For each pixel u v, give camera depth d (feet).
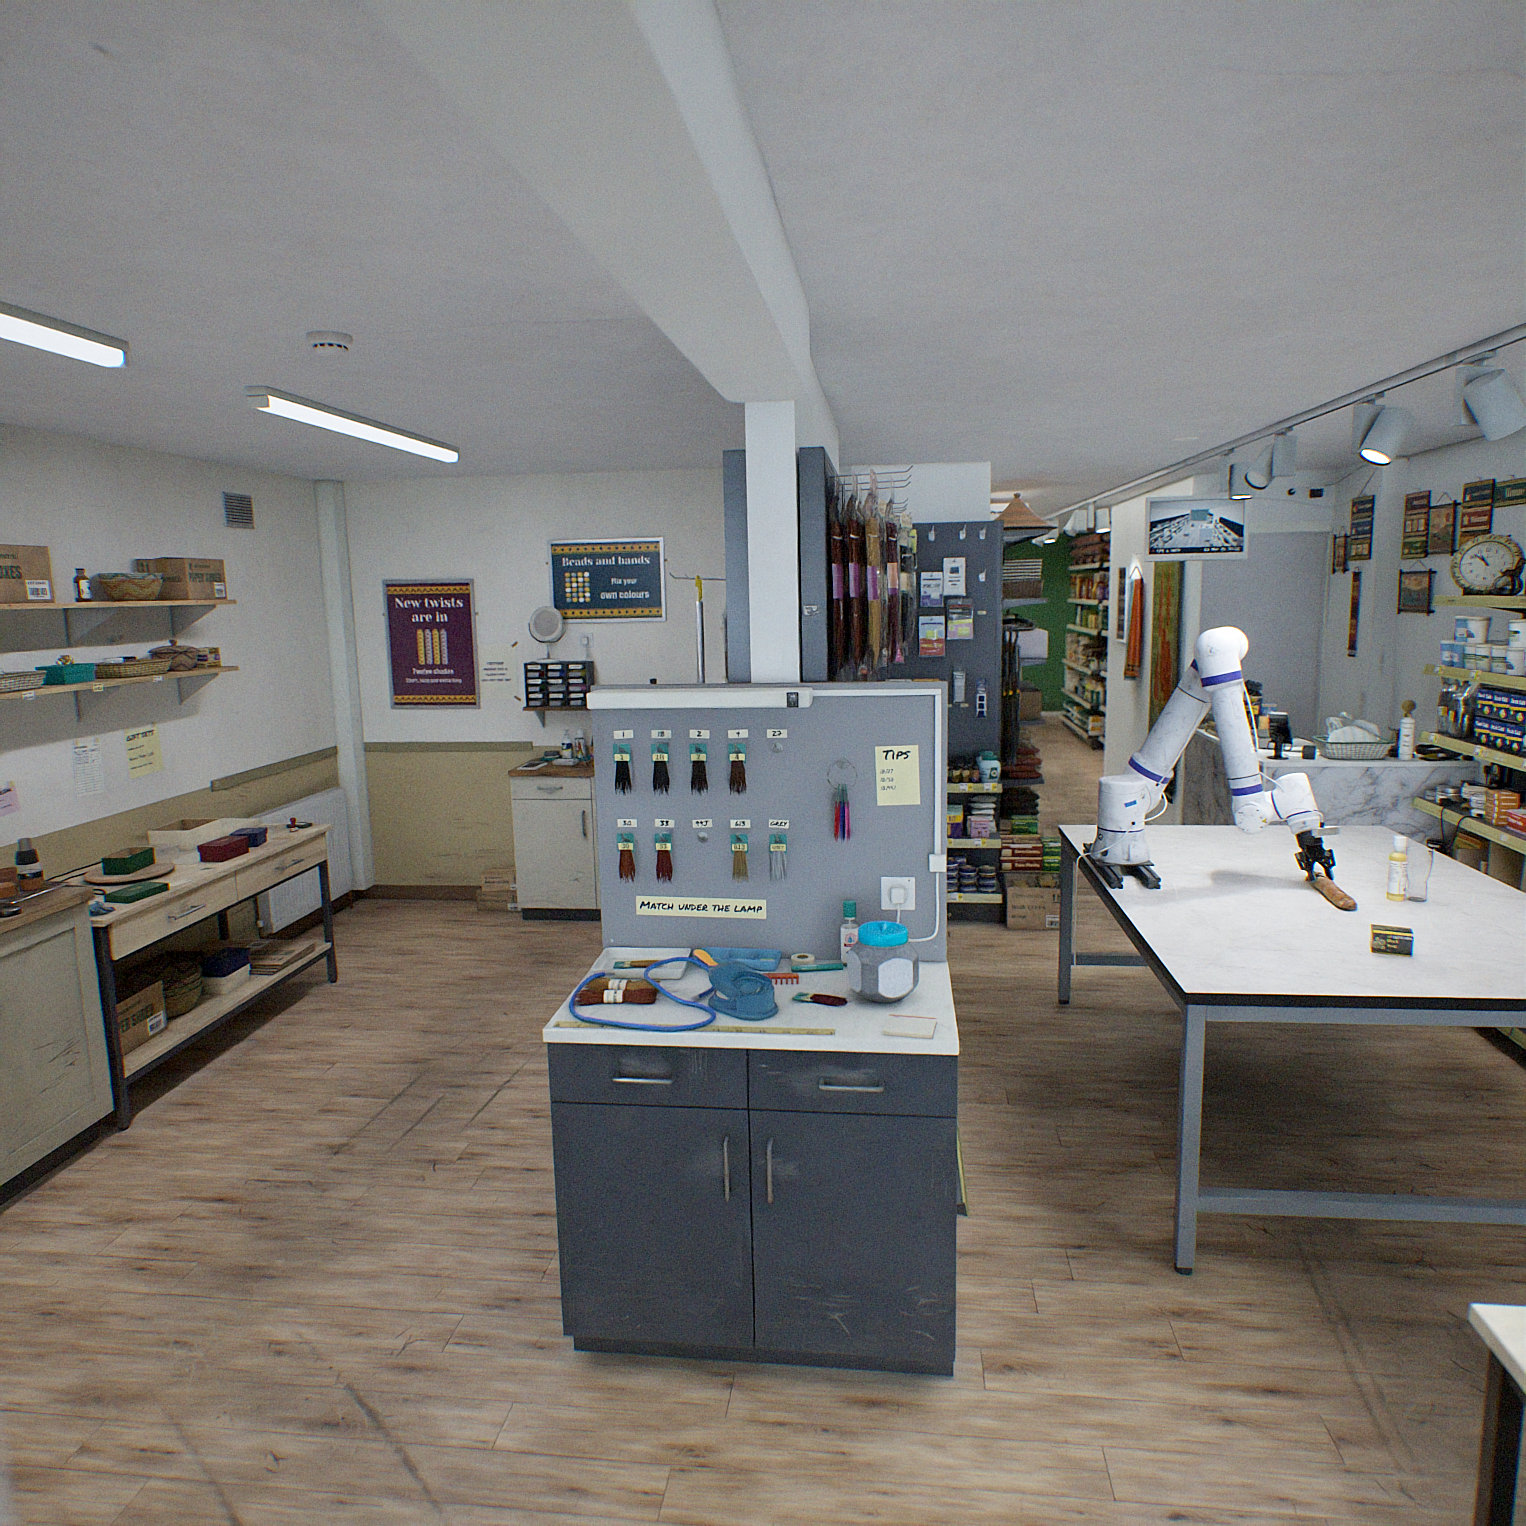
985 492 18.877
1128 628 26.956
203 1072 13.478
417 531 19.846
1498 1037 13.667
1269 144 5.374
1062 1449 7.318
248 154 5.224
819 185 5.789
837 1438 7.455
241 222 6.160
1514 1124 11.502
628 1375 8.100
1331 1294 8.840
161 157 5.237
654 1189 7.825
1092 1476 7.091
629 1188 7.848
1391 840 13.569
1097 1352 8.234
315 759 19.482
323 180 5.569
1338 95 4.845
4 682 11.903
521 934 18.683
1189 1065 8.840
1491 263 7.519
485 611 19.925
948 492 18.954
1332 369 11.227
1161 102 4.876
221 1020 13.739
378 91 4.604
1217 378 11.587
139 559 14.825
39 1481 7.240
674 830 8.953
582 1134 7.827
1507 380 9.742
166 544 15.573
